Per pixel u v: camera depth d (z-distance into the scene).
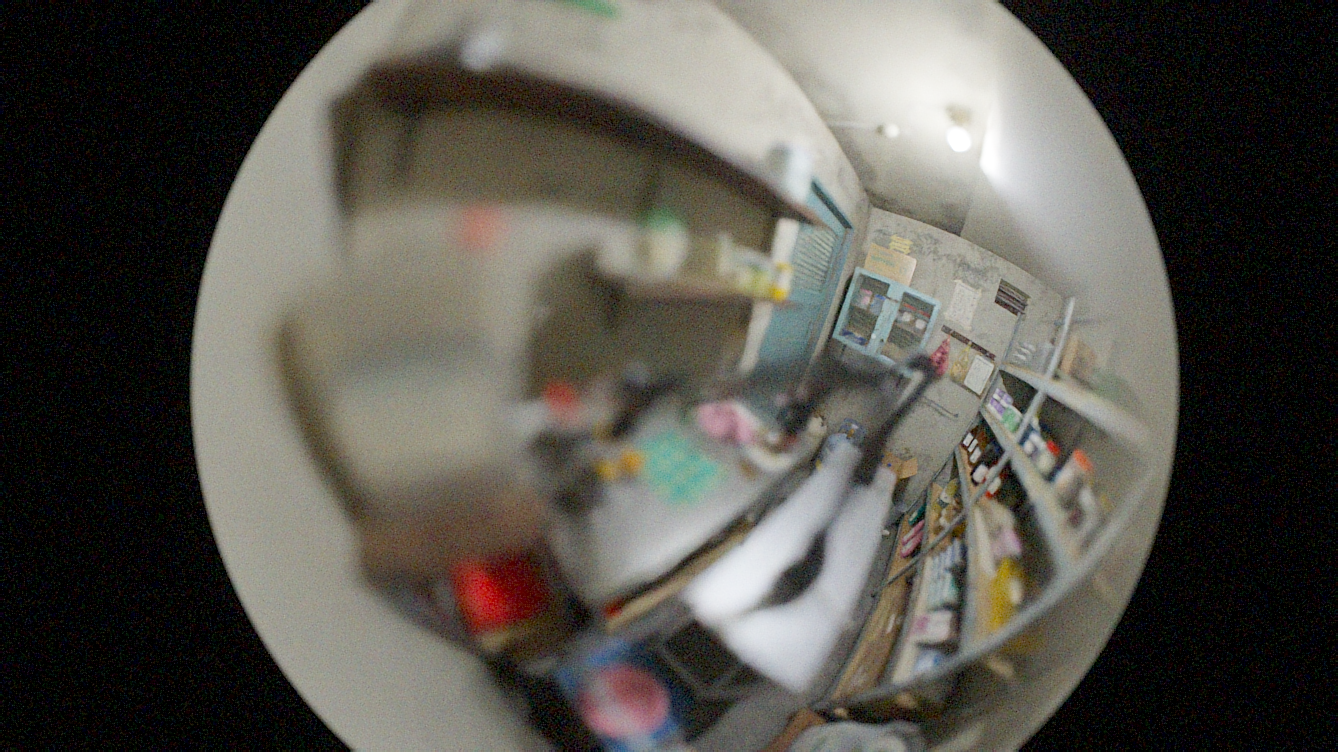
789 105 0.669
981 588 0.388
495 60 0.129
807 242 1.328
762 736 0.491
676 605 1.096
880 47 0.239
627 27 0.268
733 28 0.365
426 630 0.244
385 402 0.186
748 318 1.162
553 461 0.750
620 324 0.755
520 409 0.658
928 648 0.462
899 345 1.722
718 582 0.534
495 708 0.245
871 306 1.683
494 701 0.270
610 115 0.337
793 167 0.641
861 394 0.365
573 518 0.602
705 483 0.826
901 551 1.347
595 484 0.701
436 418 0.241
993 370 1.175
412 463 0.231
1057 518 0.211
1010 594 0.261
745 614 0.466
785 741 0.426
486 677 0.339
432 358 0.215
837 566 0.600
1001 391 1.065
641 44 0.320
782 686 0.331
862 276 1.775
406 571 0.189
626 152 0.499
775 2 0.217
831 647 0.904
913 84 0.313
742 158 0.477
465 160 0.298
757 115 0.631
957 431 1.433
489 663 0.428
